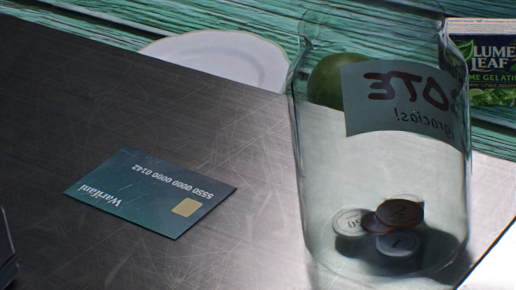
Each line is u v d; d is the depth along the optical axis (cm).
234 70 128.4
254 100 86.8
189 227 76.7
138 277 73.8
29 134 86.4
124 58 92.7
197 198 78.8
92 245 76.5
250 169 80.8
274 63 127.2
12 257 73.8
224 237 75.8
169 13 140.1
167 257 74.9
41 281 74.4
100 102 88.5
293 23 135.8
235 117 85.5
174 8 140.9
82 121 86.9
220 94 87.8
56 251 76.4
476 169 78.5
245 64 129.1
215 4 140.6
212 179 80.2
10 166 83.7
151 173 81.3
